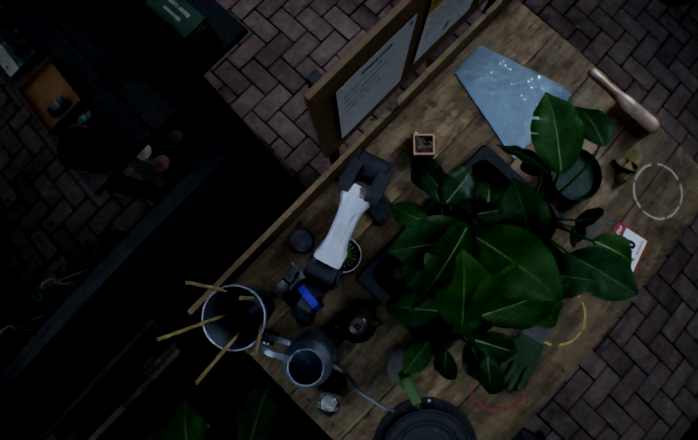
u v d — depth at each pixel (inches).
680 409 71.97
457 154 49.11
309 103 25.79
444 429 43.40
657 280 75.85
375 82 33.49
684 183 47.44
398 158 49.33
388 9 86.08
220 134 36.06
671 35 82.91
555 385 44.85
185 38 42.15
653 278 75.96
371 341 46.46
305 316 35.73
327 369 40.95
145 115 44.55
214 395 56.89
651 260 46.33
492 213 39.19
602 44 83.18
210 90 29.66
